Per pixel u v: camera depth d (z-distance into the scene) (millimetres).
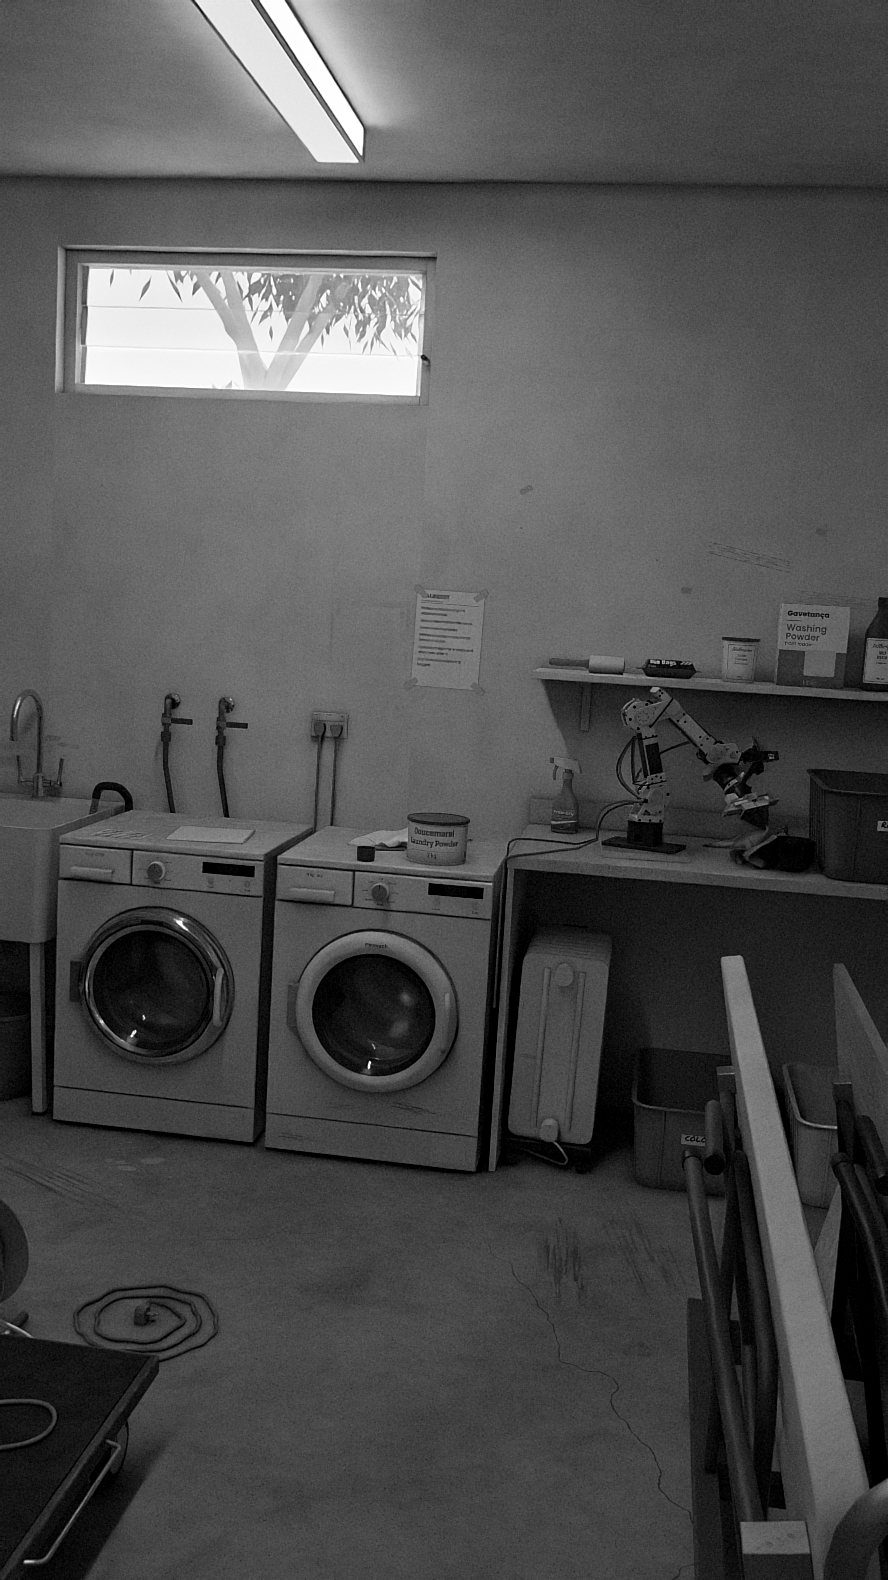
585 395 4170
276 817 4477
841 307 4029
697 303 4089
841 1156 1852
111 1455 2406
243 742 4464
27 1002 4395
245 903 3875
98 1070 4005
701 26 2962
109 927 3900
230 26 2894
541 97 3425
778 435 4099
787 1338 1253
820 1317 1276
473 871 3761
